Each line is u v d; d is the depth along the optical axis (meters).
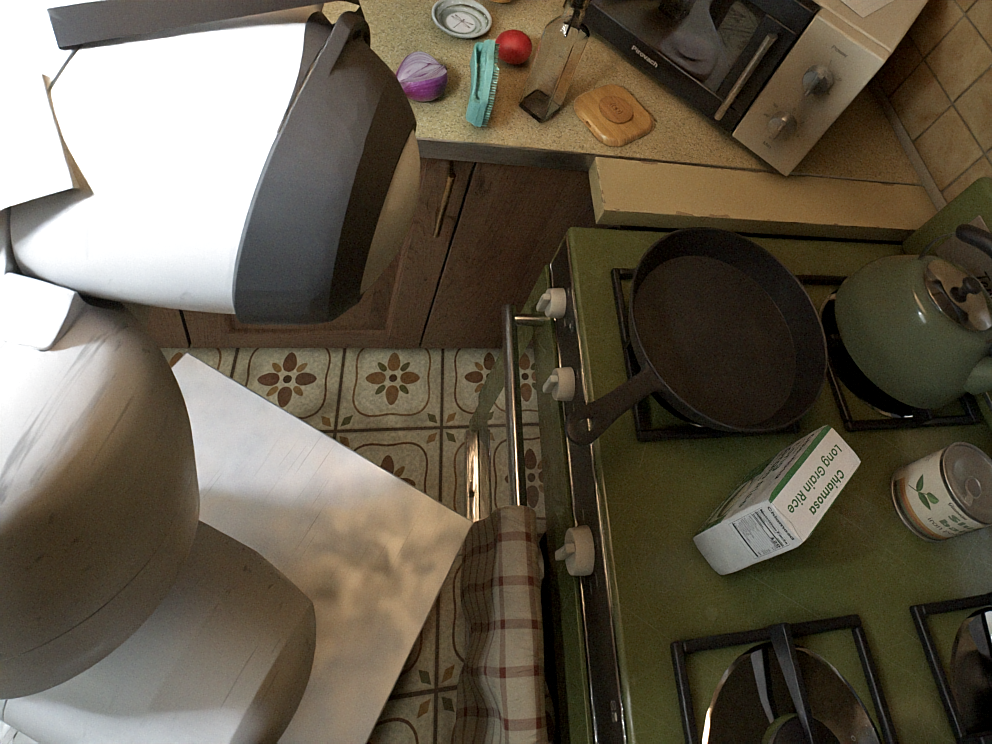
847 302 0.904
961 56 1.143
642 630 0.648
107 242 0.204
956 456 0.771
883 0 0.997
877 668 0.688
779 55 0.976
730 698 0.632
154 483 0.239
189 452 0.275
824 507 0.611
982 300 0.839
